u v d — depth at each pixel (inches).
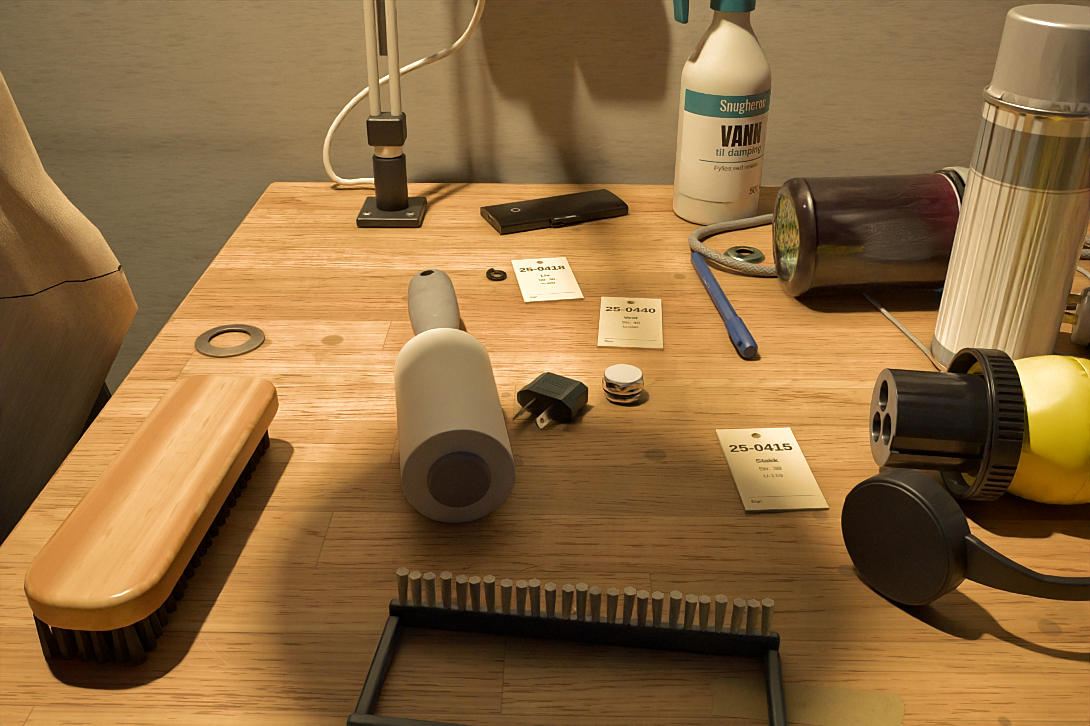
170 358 24.06
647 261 29.10
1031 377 18.23
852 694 15.06
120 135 35.67
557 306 26.53
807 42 33.69
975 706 14.86
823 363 23.88
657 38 33.72
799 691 15.11
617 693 15.09
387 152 30.82
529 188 34.49
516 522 18.65
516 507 19.04
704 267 27.90
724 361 23.96
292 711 14.78
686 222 31.76
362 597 16.90
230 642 15.99
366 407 22.14
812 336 25.08
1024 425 17.73
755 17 33.33
